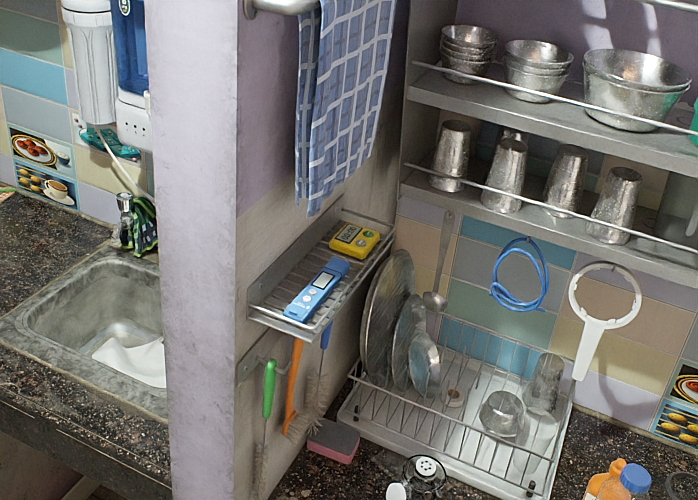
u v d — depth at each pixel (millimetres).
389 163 1361
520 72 1089
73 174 1883
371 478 1305
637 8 1144
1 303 1604
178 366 1009
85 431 1333
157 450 1309
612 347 1417
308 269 1052
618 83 1016
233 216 840
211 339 953
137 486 1317
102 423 1348
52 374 1440
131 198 1703
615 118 1048
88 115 1610
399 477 1314
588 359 1263
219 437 1040
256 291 949
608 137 1034
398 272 1480
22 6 1701
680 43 1139
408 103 1147
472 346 1538
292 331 930
